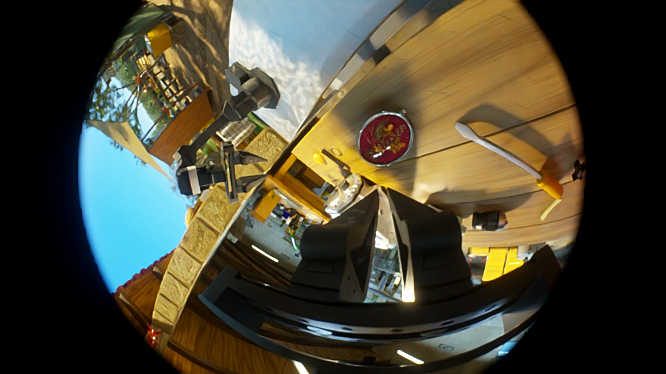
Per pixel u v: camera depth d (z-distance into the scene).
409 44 0.146
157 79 5.111
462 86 0.146
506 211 0.225
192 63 1.811
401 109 0.236
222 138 1.106
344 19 0.239
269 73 0.482
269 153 1.034
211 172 0.290
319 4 0.222
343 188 0.412
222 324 1.057
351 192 0.394
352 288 0.053
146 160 2.362
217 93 2.296
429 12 0.419
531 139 0.103
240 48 0.421
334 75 0.384
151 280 0.656
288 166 1.353
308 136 0.448
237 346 0.891
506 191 0.197
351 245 0.058
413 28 0.550
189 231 0.675
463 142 0.211
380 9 0.189
